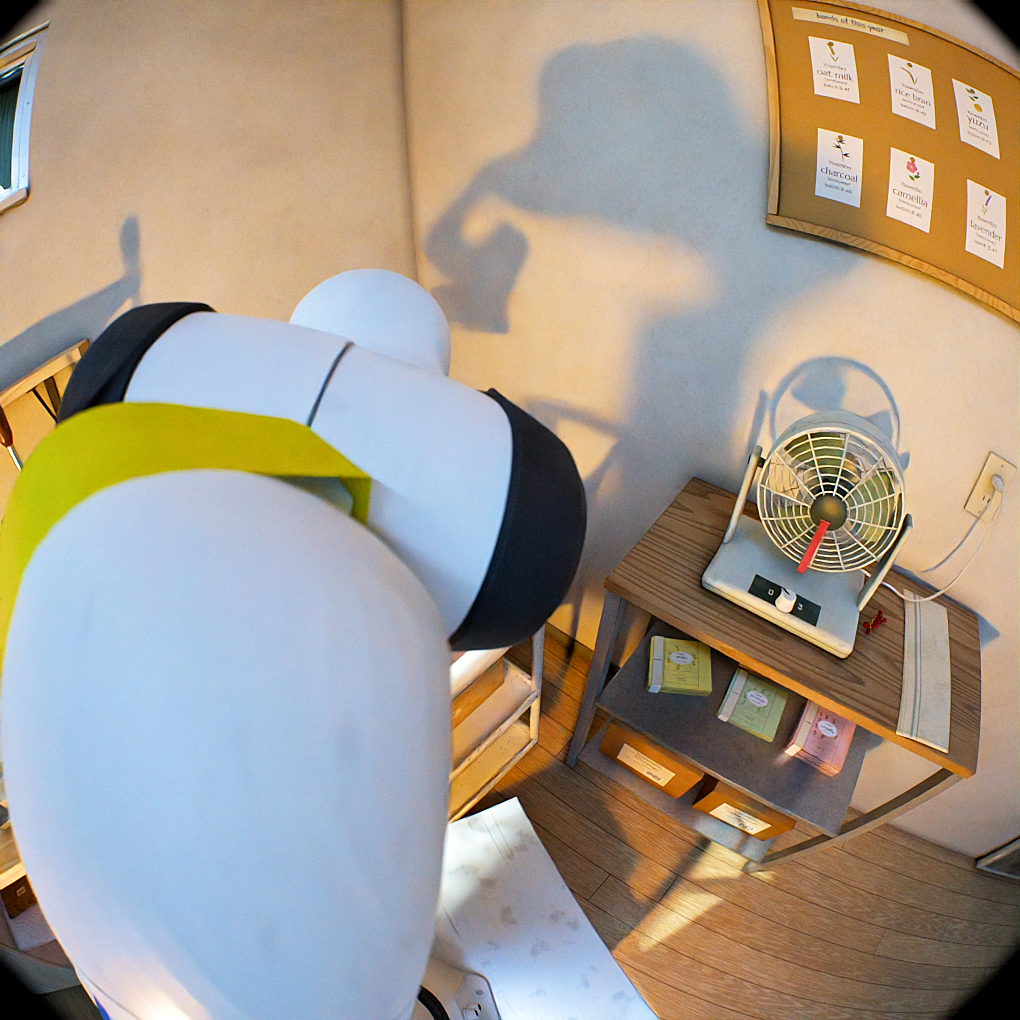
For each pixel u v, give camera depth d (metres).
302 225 0.819
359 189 0.874
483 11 0.518
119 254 0.525
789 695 0.796
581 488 0.153
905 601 0.525
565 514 0.142
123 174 0.434
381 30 0.614
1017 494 0.347
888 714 0.383
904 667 0.429
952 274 0.314
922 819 0.629
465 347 1.158
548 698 1.388
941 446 0.453
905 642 0.462
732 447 0.770
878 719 0.383
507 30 0.533
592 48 0.481
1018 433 0.319
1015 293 0.233
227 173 0.615
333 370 0.126
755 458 0.540
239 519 0.050
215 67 0.423
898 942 0.340
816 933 0.541
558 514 0.140
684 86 0.444
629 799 1.072
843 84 0.262
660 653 0.902
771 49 0.294
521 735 1.152
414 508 0.120
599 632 0.728
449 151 0.828
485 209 0.868
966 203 0.232
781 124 0.382
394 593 0.063
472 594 0.134
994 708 0.430
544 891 0.353
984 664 0.455
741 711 0.770
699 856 0.882
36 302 0.411
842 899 0.602
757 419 0.705
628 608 1.216
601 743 1.059
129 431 0.057
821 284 0.502
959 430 0.416
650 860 0.901
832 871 0.700
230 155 0.595
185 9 0.244
